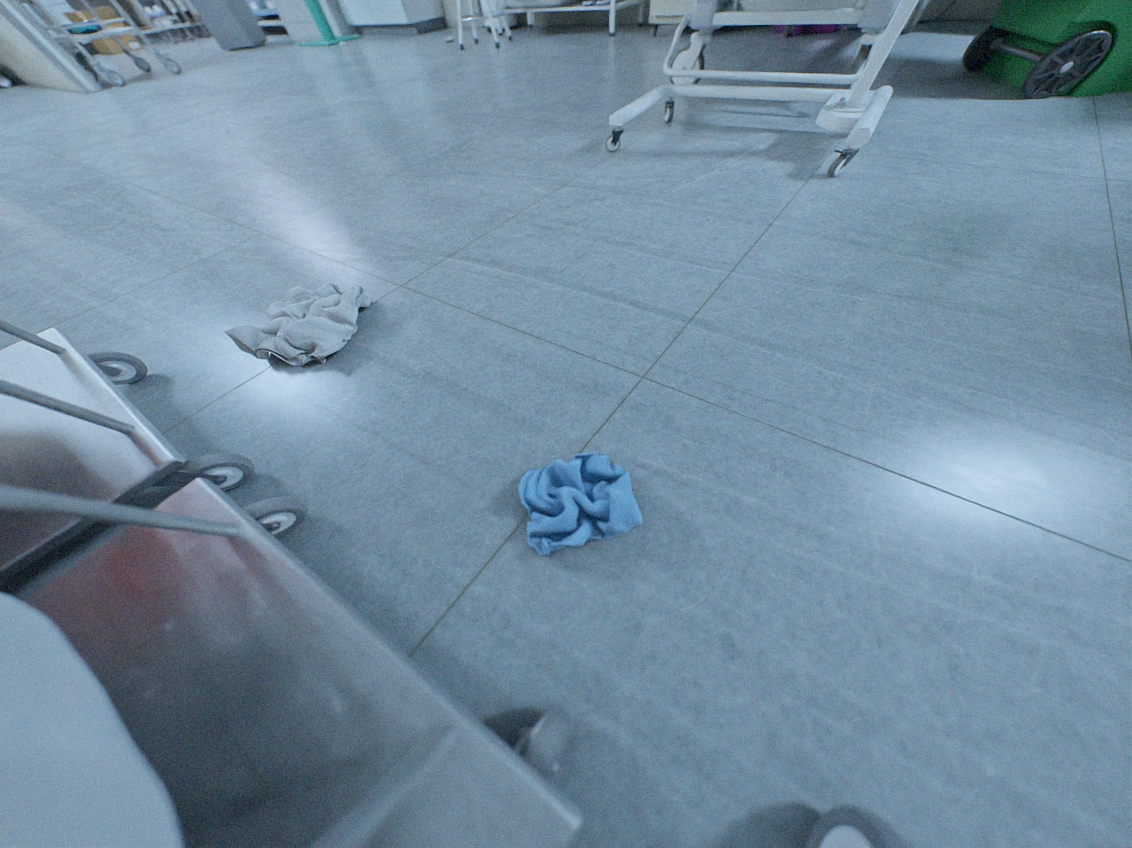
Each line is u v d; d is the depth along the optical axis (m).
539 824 0.201
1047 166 0.852
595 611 0.360
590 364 0.568
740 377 0.530
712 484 0.432
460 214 0.925
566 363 0.573
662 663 0.331
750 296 0.641
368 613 0.374
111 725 0.161
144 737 0.237
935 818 0.264
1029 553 0.363
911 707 0.301
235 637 0.269
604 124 1.278
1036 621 0.329
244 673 0.254
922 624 0.334
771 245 0.734
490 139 1.269
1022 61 1.185
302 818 0.209
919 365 0.519
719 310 0.624
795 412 0.486
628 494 0.370
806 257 0.700
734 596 0.359
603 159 1.080
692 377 0.536
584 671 0.331
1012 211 0.745
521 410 0.522
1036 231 0.697
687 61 1.357
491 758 0.218
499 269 0.754
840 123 0.881
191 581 0.296
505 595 0.375
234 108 1.872
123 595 0.293
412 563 0.402
